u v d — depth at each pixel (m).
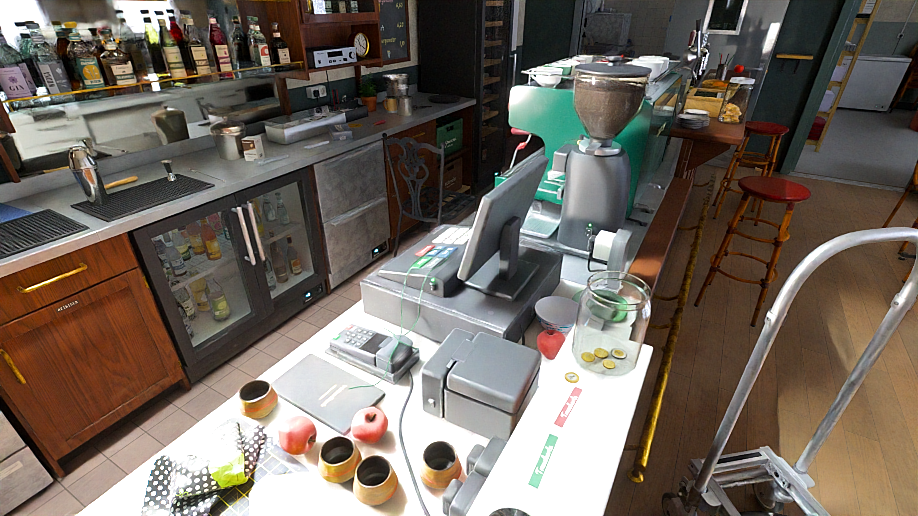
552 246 1.500
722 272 2.603
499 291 1.096
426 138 3.316
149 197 1.875
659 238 1.606
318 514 0.727
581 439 0.611
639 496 1.714
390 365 0.970
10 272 1.436
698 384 2.216
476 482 0.616
